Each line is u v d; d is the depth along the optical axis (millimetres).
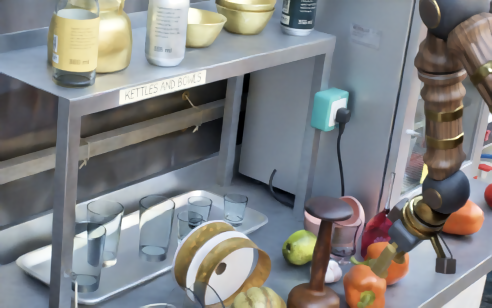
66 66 1436
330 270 1797
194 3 1928
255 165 2179
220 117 2193
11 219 1851
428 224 1500
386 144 1963
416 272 1893
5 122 1765
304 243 1823
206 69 1636
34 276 1674
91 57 1445
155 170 2149
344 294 1780
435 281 1866
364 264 1817
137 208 1989
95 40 1443
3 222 1840
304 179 2026
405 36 1884
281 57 1803
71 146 1439
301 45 1844
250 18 1828
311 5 1872
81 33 1420
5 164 1740
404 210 1529
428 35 1346
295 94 2071
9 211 1840
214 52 1722
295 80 2063
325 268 1565
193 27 1696
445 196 1441
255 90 2133
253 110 2148
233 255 1672
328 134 2042
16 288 1667
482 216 2065
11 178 1744
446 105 1384
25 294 1652
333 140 2038
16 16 1714
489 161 2729
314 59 2022
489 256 1995
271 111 2119
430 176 1453
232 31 1859
